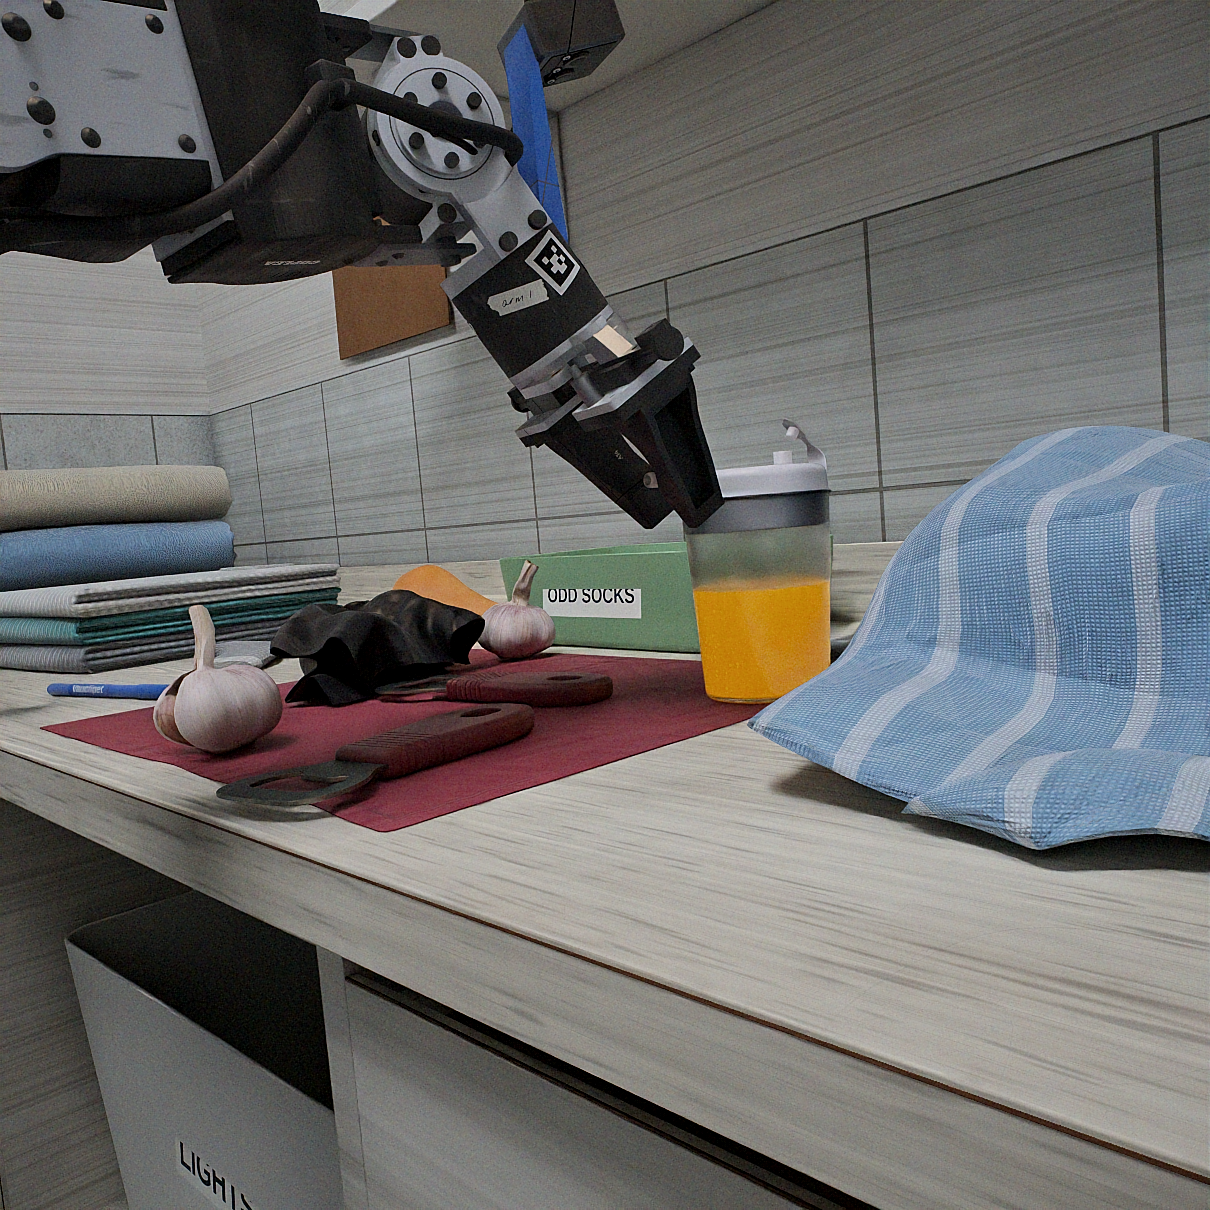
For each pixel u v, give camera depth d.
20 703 0.734
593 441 0.515
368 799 0.381
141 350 1.521
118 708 0.670
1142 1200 0.151
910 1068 0.176
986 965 0.210
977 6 0.700
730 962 0.221
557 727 0.485
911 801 0.294
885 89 0.754
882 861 0.275
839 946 0.225
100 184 0.306
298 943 0.884
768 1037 0.198
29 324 1.418
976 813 0.274
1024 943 0.219
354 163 0.390
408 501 1.238
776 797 0.343
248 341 1.479
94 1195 0.818
